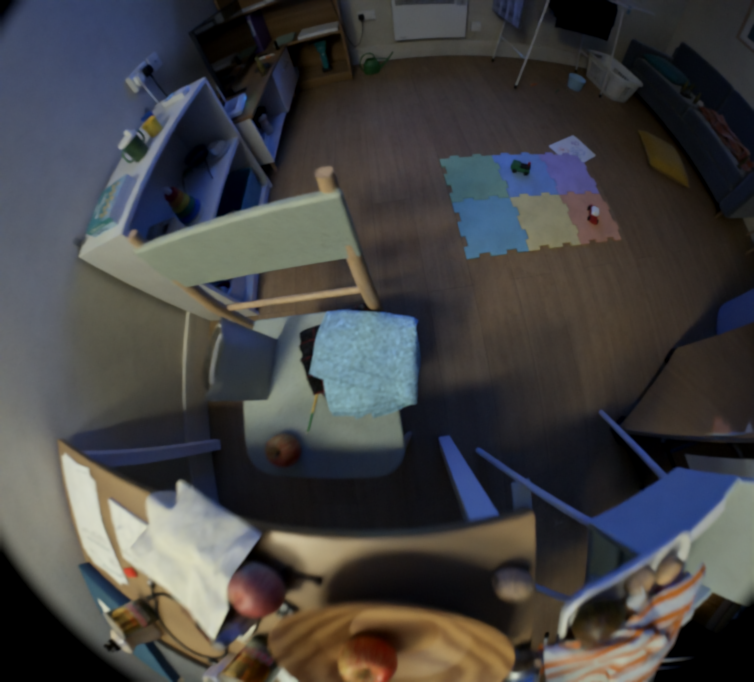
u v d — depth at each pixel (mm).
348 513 803
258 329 627
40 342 283
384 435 522
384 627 160
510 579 163
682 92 1049
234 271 393
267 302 527
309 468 501
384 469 494
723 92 756
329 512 805
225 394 411
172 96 653
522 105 1536
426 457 873
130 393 594
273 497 829
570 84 1609
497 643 102
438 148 1397
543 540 678
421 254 1167
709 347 603
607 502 691
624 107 1571
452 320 1055
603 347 948
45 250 323
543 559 638
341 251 387
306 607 177
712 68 743
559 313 1024
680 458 438
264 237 335
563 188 1241
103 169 531
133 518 204
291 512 804
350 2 1350
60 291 378
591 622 88
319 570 205
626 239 1119
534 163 1312
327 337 546
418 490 827
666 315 951
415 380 519
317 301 1126
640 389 854
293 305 1128
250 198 1182
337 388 509
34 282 281
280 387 572
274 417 547
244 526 227
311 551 217
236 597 134
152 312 785
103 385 488
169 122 602
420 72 1751
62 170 353
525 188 1251
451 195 1259
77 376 394
